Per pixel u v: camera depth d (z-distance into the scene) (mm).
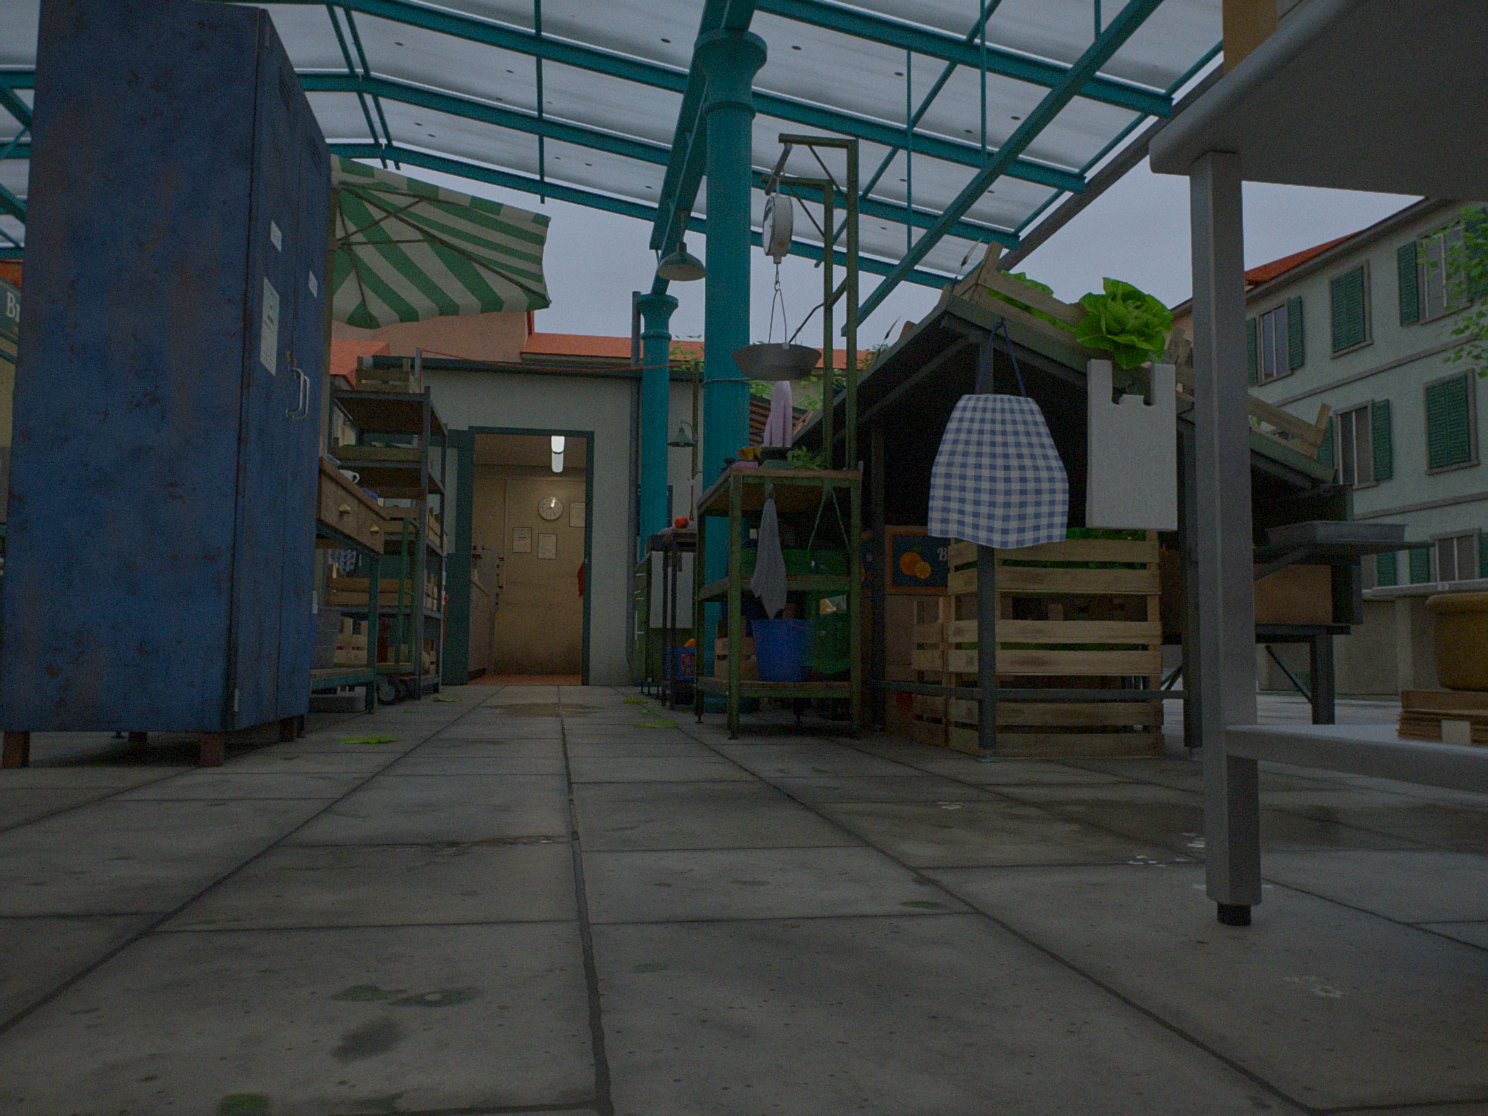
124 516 2564
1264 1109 670
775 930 1095
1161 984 926
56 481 2546
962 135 7293
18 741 2495
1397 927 1131
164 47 2660
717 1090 692
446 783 2289
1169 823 1831
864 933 1086
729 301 5281
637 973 943
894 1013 844
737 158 5349
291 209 2996
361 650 5985
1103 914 1176
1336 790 2316
